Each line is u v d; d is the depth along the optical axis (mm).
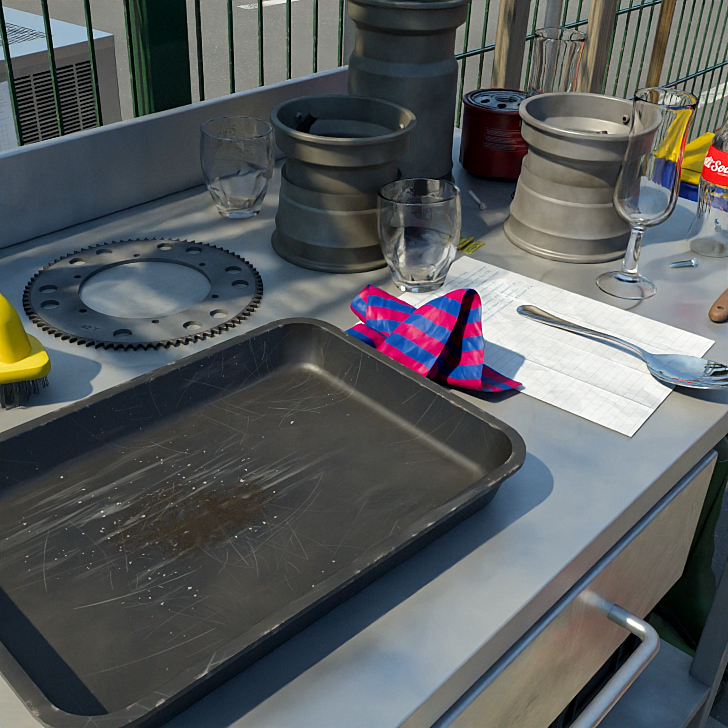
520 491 641
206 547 577
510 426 635
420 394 676
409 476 643
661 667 1327
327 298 858
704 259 962
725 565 1209
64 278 860
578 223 926
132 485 622
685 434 705
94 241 936
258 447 662
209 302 834
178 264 902
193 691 469
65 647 509
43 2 985
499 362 776
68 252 913
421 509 615
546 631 591
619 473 662
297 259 909
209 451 656
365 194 874
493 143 1087
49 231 943
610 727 1240
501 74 1554
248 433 675
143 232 959
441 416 665
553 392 742
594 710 608
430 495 627
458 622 540
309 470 643
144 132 983
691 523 768
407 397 685
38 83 2317
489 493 607
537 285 894
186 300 844
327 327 735
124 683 491
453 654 521
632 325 837
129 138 972
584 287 899
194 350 774
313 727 478
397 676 507
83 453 640
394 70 983
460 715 532
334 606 535
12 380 675
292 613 488
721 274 935
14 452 605
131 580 551
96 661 502
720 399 746
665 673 1318
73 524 589
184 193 1048
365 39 989
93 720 429
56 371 739
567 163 907
